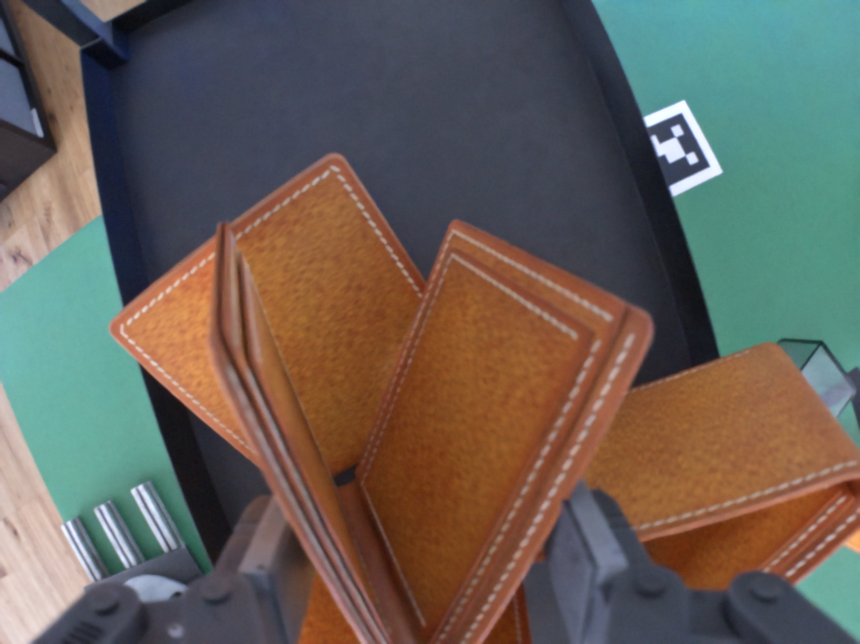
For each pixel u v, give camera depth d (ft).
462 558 0.394
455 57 0.715
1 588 4.388
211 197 0.722
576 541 0.294
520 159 0.716
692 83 1.712
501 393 0.403
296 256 0.517
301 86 0.719
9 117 3.813
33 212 4.359
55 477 1.762
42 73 4.356
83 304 1.756
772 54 1.704
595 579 0.265
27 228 4.361
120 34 0.699
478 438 0.416
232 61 0.719
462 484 0.420
